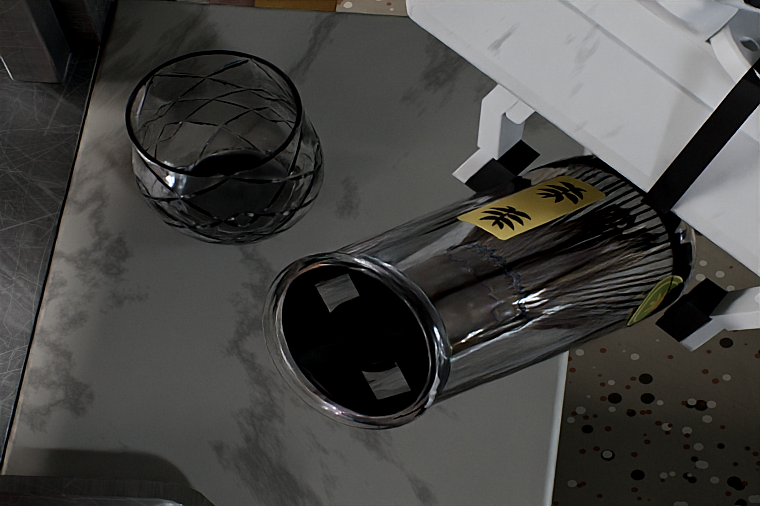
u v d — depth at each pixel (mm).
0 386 1002
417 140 1055
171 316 1016
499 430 981
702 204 619
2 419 994
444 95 1066
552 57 613
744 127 603
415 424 985
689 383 2004
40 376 1004
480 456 976
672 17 585
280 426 987
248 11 1094
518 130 660
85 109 1072
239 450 982
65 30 1078
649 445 1977
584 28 604
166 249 1032
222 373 1001
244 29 1089
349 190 1043
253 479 975
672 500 1951
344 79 1073
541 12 607
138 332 1012
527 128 1055
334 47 1082
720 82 598
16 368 1006
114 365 1005
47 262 1032
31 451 986
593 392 2004
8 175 1055
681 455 1971
